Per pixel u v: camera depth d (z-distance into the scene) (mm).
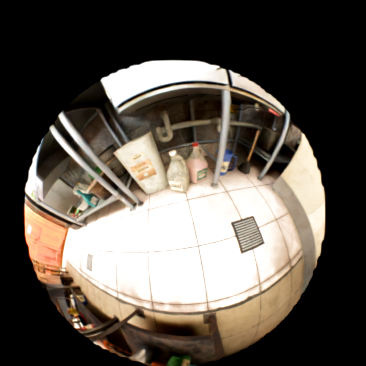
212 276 300
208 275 308
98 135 364
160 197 626
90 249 585
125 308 269
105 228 652
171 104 279
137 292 327
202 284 294
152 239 476
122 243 516
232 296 216
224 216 425
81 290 338
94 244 600
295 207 185
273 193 367
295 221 189
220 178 569
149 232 504
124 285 358
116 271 417
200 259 358
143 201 659
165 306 266
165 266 381
